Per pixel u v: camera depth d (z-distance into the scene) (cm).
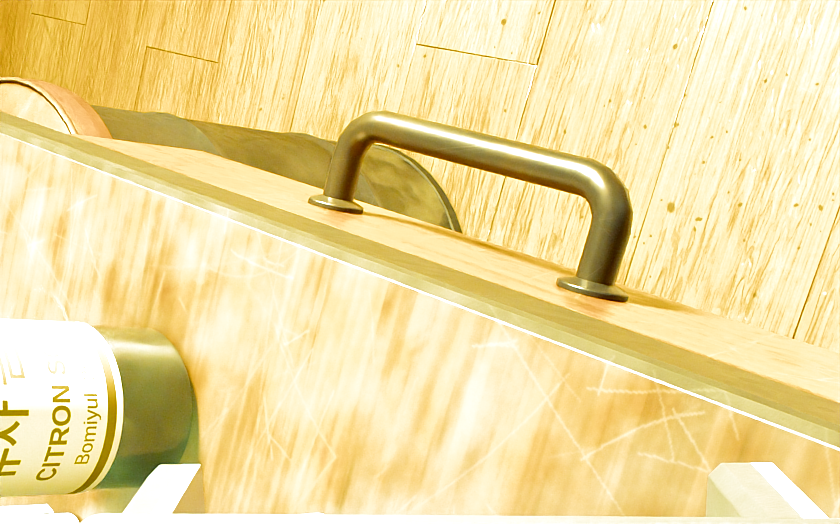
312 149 123.5
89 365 44.0
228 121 155.5
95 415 43.7
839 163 97.6
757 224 102.7
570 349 33.7
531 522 15.0
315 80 143.4
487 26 124.3
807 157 99.5
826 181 98.4
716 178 105.5
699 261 106.7
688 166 107.5
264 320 43.3
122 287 50.0
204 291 45.9
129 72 172.2
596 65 114.6
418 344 37.9
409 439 38.1
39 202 55.0
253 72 151.8
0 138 57.7
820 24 98.8
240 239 44.4
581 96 115.8
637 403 32.1
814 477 28.6
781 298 101.1
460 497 36.6
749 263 103.2
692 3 107.3
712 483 20.1
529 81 120.3
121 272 50.1
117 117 112.5
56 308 53.9
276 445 42.8
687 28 107.6
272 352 43.0
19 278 56.3
